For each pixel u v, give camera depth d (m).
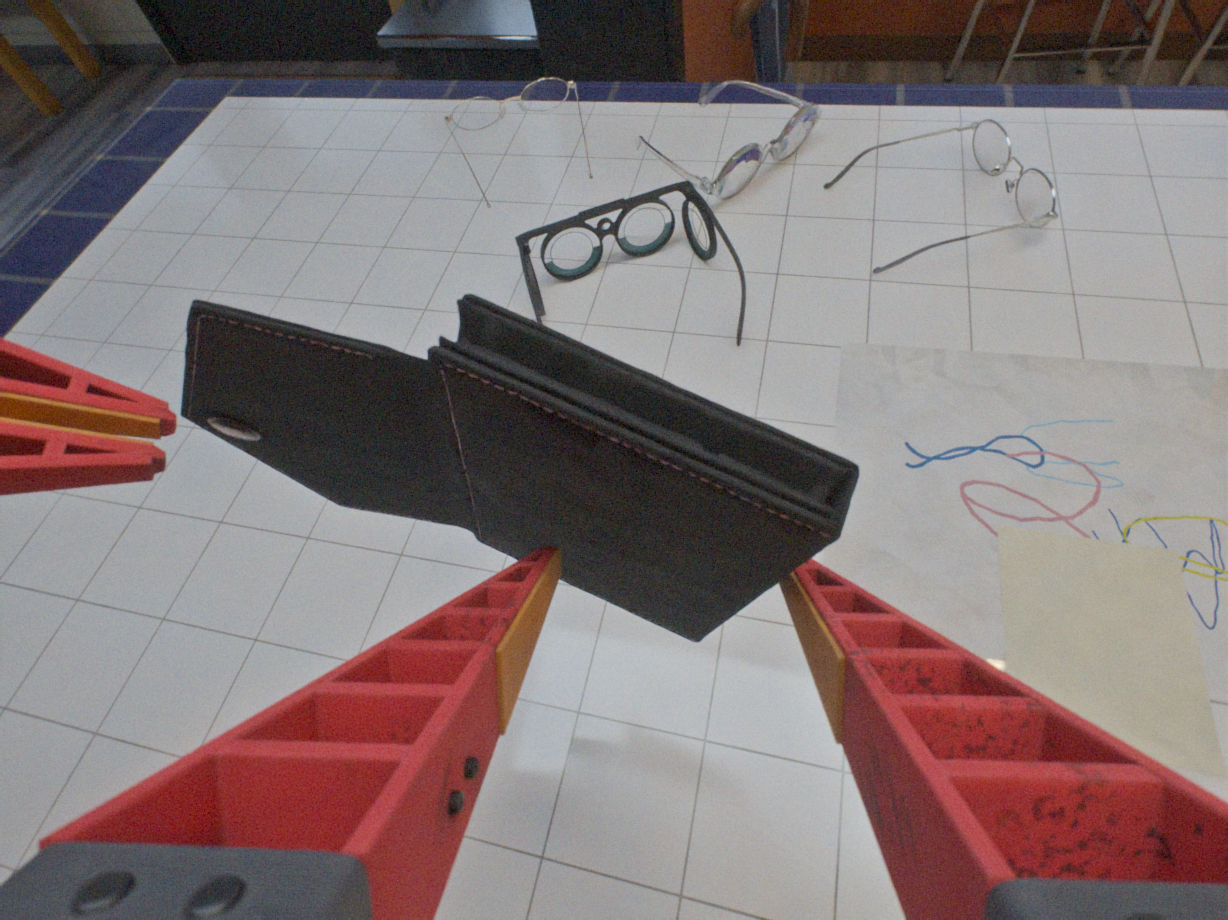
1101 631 0.369
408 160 0.699
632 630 0.402
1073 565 0.391
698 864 0.335
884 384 0.476
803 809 0.342
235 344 0.137
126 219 0.703
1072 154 0.582
